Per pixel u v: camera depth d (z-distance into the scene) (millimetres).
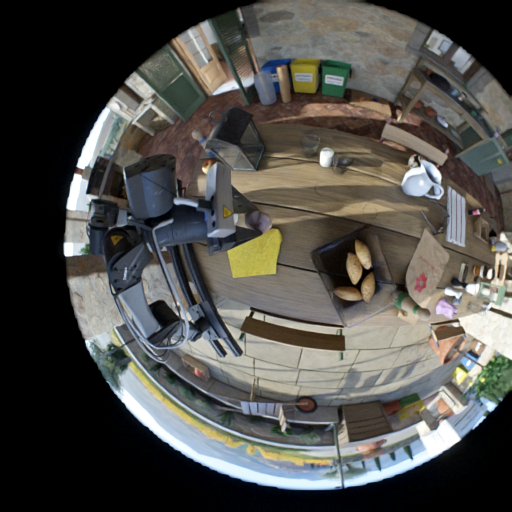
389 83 926
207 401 867
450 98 423
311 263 524
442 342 1001
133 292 80
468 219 524
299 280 524
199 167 524
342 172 495
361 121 1286
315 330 1285
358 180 524
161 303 204
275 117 1285
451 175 1285
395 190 524
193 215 148
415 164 451
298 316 524
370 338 1286
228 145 317
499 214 1274
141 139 1224
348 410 1145
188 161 1286
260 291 524
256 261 522
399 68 582
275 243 513
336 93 1223
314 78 998
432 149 463
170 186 100
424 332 1286
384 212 524
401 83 833
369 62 673
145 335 102
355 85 1182
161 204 97
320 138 524
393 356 1285
